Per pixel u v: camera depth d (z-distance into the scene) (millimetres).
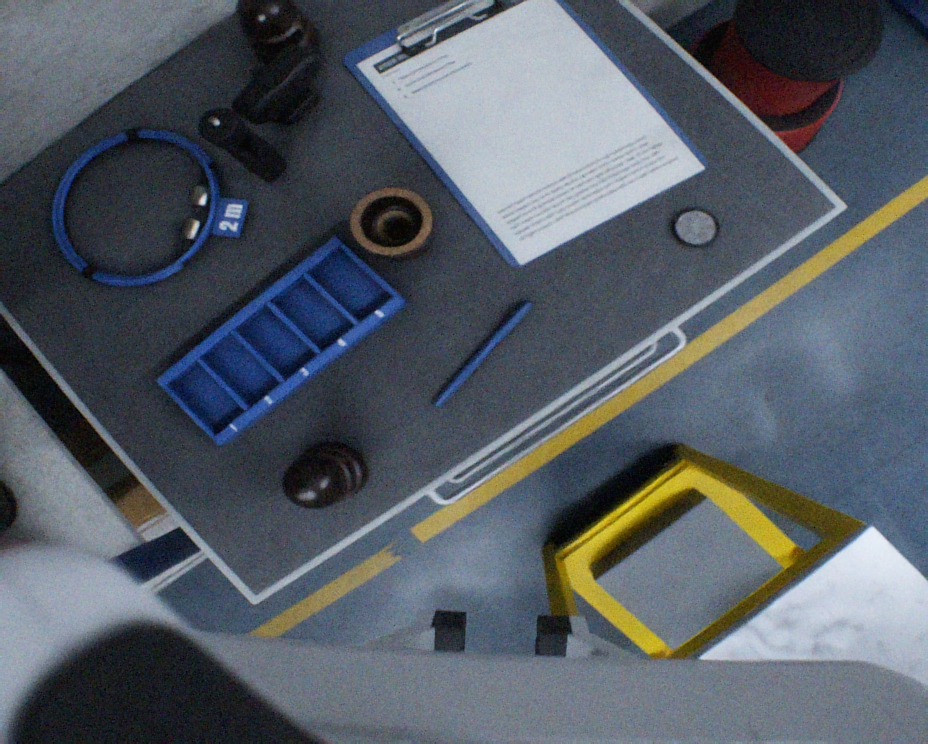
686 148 587
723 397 1521
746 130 587
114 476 864
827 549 688
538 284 597
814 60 1098
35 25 521
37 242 622
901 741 109
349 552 1564
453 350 600
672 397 1527
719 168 589
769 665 140
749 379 1518
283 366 603
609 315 593
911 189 1498
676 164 587
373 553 1561
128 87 658
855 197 1506
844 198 1507
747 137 587
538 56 594
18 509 622
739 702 124
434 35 592
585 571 1385
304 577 1569
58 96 607
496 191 595
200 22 635
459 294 600
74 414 1033
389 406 603
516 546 1544
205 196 596
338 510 605
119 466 864
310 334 602
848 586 663
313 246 607
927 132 1496
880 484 1500
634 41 593
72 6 526
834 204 586
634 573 1279
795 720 116
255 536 609
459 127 597
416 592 1555
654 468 1529
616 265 593
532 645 1541
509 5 595
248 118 551
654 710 121
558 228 592
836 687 129
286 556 607
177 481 613
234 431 586
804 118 1309
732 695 127
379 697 124
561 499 1539
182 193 614
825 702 123
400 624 1557
